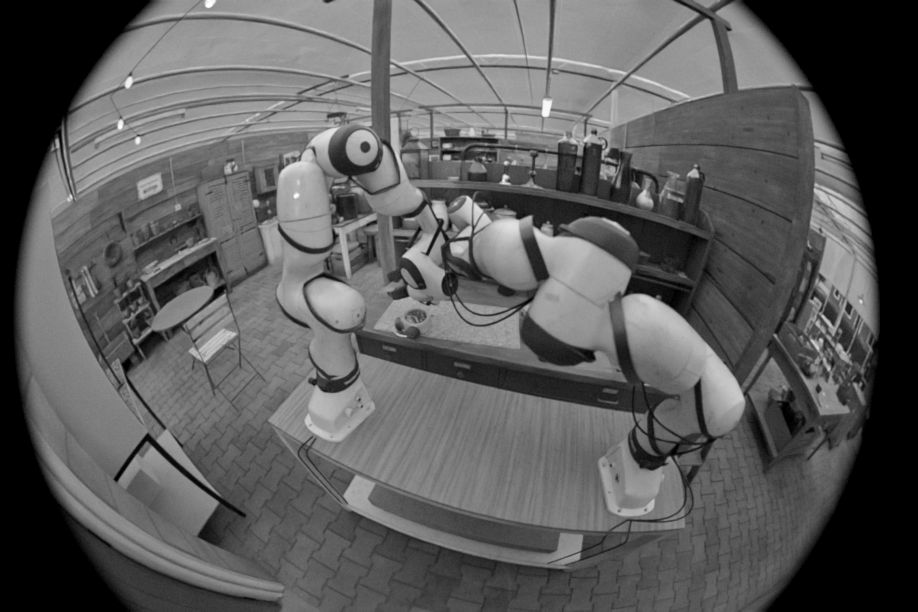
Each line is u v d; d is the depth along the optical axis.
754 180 0.414
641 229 0.949
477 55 2.217
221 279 3.130
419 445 0.633
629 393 0.832
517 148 1.203
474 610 0.714
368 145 0.402
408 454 0.610
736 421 0.236
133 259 1.749
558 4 0.865
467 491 0.530
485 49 2.022
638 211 0.812
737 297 0.602
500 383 0.996
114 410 0.361
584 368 0.842
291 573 0.769
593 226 0.294
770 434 0.900
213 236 2.841
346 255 3.227
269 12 0.667
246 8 0.483
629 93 2.367
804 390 0.582
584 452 0.591
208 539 0.743
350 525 1.073
